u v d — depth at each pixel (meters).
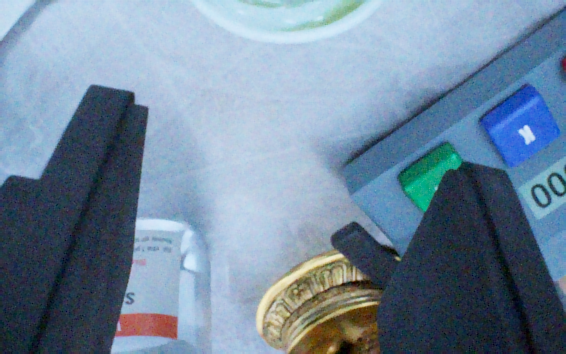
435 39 0.266
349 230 0.275
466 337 0.059
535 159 0.271
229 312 0.361
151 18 0.246
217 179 0.300
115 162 0.058
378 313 0.089
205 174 0.298
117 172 0.057
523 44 0.263
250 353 0.388
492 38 0.268
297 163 0.299
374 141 0.296
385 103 0.284
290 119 0.284
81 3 0.238
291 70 0.268
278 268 0.342
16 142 0.274
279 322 0.353
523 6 0.259
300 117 0.284
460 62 0.274
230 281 0.345
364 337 0.327
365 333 0.328
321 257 0.336
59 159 0.054
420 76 0.277
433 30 0.263
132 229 0.077
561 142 0.266
